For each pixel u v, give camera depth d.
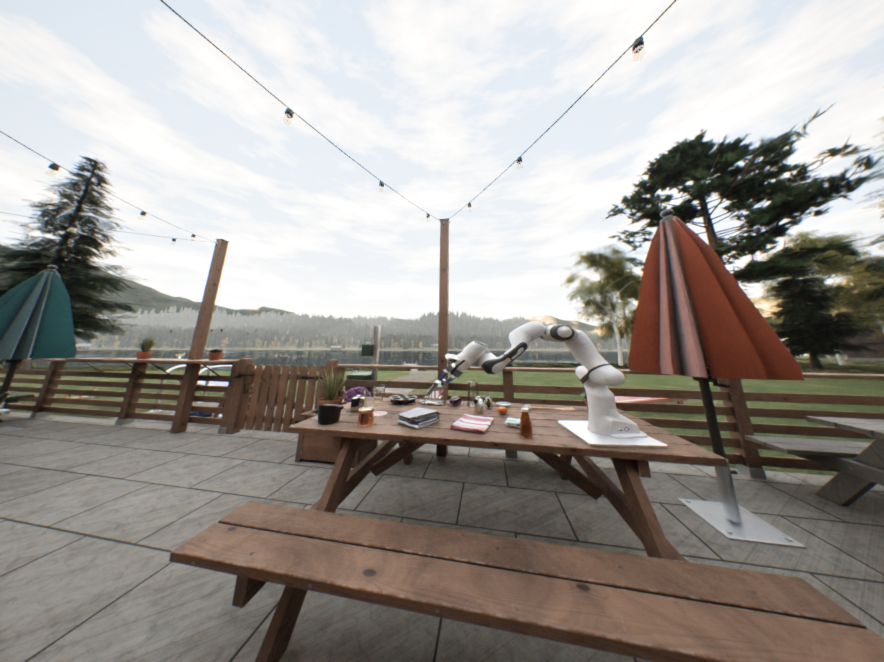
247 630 0.787
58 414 3.249
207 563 0.684
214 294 2.956
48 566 1.011
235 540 0.752
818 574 0.994
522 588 0.606
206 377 2.786
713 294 1.373
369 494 1.519
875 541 1.167
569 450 0.919
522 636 0.774
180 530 1.213
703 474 1.783
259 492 1.533
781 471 1.833
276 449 2.177
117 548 1.103
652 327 1.592
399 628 0.794
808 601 0.579
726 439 1.835
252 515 0.863
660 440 0.993
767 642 0.497
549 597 0.585
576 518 1.314
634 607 0.563
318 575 0.638
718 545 1.138
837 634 0.512
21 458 1.976
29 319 2.732
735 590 0.604
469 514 1.340
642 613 0.551
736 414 1.837
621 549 1.112
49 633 0.775
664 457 0.863
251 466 1.865
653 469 1.853
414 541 0.751
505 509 1.384
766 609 0.562
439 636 0.774
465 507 1.399
